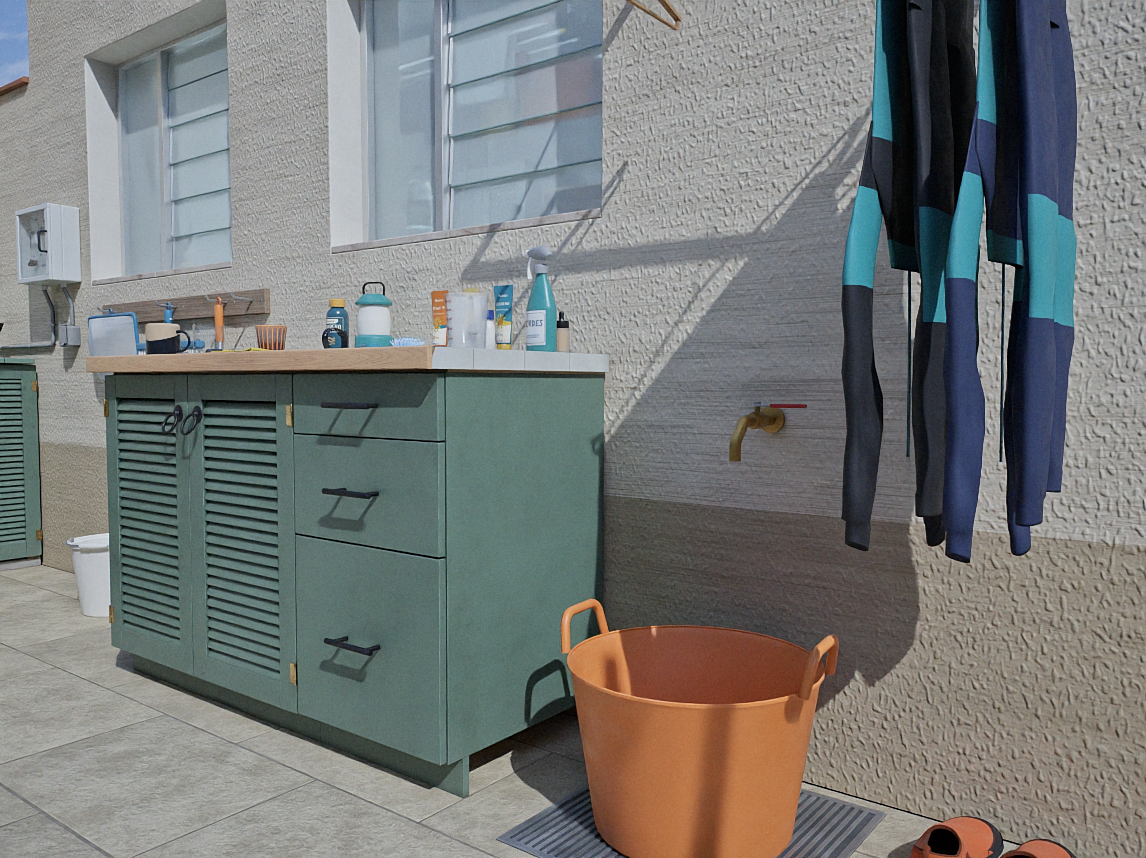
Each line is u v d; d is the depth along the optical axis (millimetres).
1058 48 1236
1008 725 1597
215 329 2980
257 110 2886
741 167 1864
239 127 2950
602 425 2086
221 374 2140
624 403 2068
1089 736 1521
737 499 1902
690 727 1422
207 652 2198
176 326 2465
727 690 1824
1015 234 1261
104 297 3560
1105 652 1501
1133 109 1445
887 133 1209
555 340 2015
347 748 1972
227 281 3033
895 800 1726
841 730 1785
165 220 3489
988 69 1123
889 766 1730
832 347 1762
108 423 2450
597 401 2067
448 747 1721
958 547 1117
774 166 1820
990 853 1520
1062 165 1254
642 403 2038
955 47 1312
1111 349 1477
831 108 1743
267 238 2884
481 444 1764
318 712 1931
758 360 1859
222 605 2151
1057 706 1548
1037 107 1107
